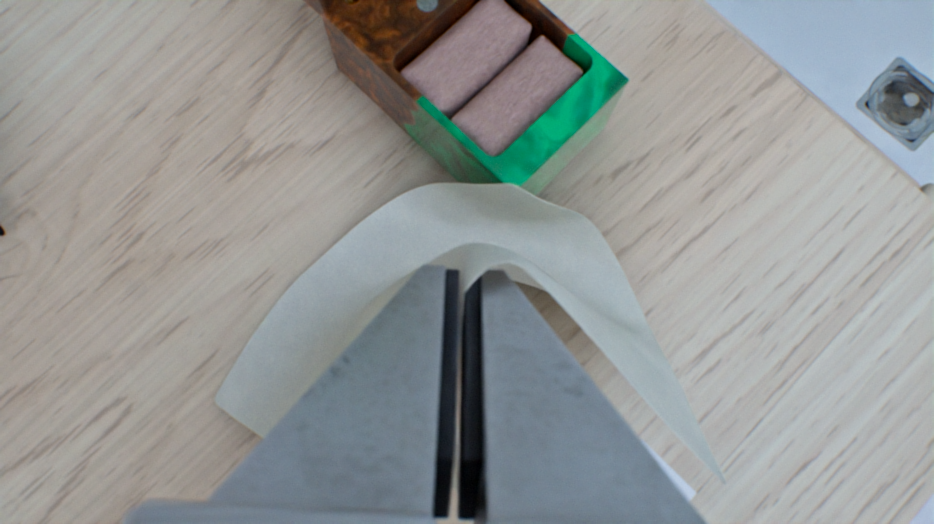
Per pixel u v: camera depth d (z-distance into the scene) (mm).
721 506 173
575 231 176
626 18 202
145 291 181
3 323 179
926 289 186
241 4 200
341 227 186
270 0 200
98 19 197
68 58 195
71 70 194
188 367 177
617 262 175
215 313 180
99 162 188
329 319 176
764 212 190
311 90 194
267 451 66
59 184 187
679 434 120
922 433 178
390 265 183
